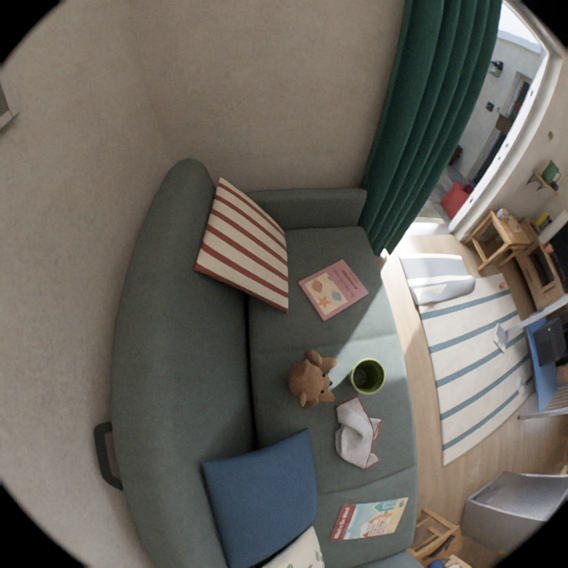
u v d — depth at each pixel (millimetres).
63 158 205
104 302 381
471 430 780
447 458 713
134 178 506
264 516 243
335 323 762
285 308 759
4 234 93
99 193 354
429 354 1098
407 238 1556
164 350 326
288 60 463
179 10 195
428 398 957
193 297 470
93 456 177
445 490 573
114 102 306
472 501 386
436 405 927
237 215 625
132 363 287
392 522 323
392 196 902
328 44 403
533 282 1157
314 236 973
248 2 233
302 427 578
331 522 363
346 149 831
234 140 742
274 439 559
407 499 380
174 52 345
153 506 145
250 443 576
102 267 383
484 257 1351
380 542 264
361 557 220
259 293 651
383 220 1042
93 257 350
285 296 750
